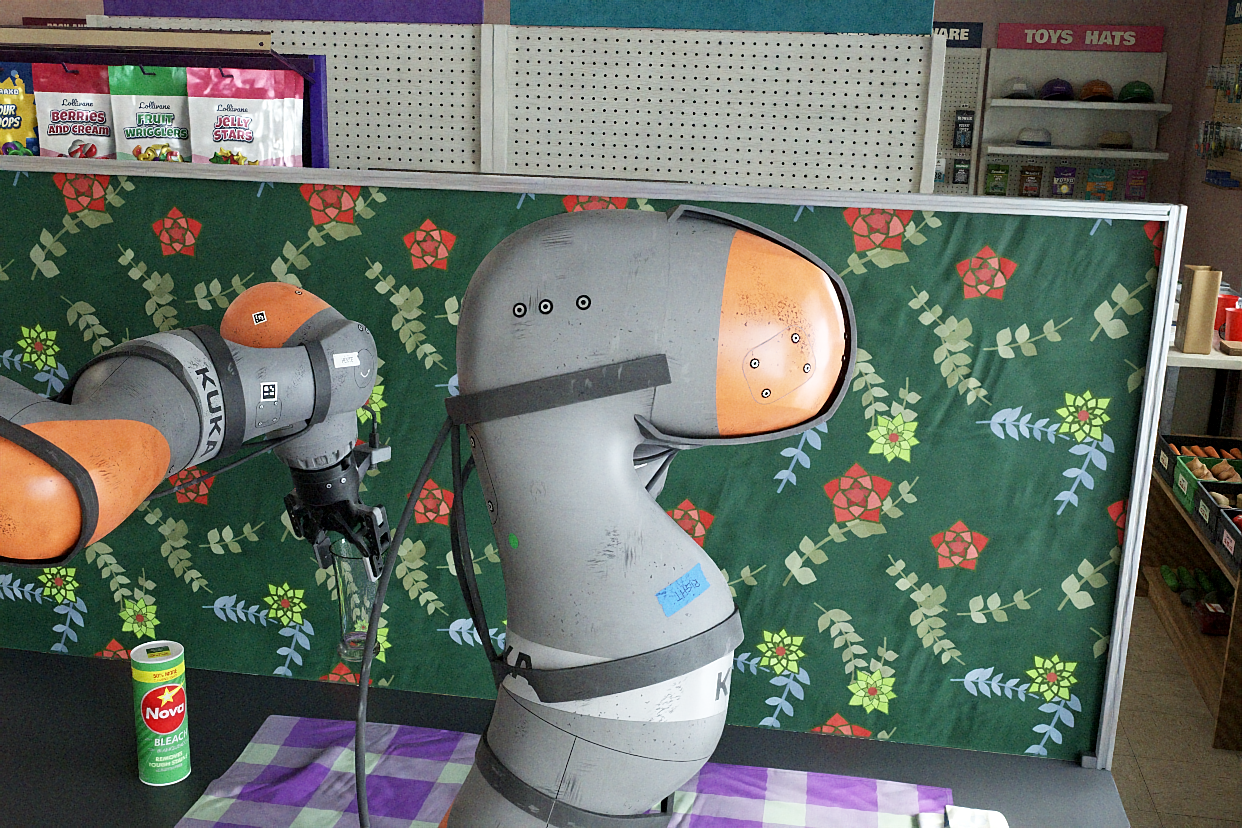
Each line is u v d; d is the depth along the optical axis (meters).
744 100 2.950
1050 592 1.846
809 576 1.900
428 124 3.087
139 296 1.968
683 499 1.903
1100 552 1.820
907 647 1.901
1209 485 4.220
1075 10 7.079
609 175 3.043
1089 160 7.218
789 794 1.788
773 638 1.932
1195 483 4.253
